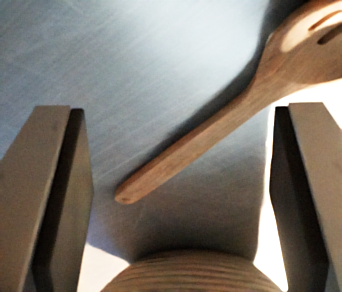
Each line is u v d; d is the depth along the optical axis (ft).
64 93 1.277
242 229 1.870
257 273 1.955
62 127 0.293
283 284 2.319
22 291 0.213
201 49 1.132
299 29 1.006
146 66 1.184
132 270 1.960
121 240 1.997
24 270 0.220
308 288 0.232
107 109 1.322
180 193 1.669
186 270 1.865
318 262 0.224
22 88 1.268
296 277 0.255
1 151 1.509
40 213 0.244
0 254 0.226
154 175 1.501
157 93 1.261
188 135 1.348
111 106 1.311
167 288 1.811
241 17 1.052
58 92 1.275
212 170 1.544
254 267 1.987
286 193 0.276
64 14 1.066
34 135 0.288
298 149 0.280
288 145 0.281
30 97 1.296
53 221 0.244
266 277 1.956
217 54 1.142
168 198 1.701
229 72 1.188
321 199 0.248
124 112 1.330
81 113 0.306
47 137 0.287
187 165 1.444
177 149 1.379
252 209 1.739
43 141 0.284
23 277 0.217
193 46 1.125
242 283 1.850
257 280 1.898
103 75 1.216
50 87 1.260
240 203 1.707
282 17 1.047
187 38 1.106
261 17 1.050
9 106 1.330
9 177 0.263
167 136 1.409
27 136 0.288
